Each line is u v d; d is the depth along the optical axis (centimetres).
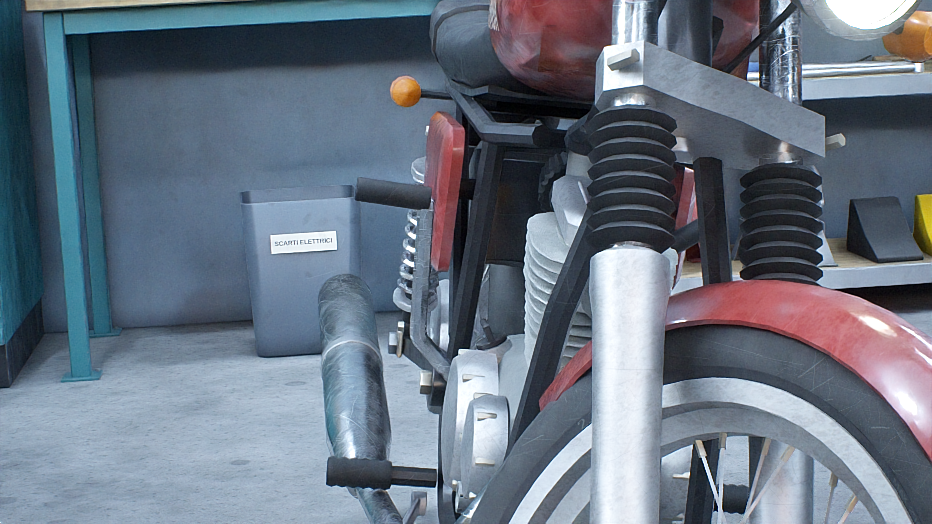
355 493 219.3
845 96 425.7
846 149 478.6
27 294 435.3
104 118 460.4
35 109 458.5
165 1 398.6
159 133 462.1
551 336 166.3
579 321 185.0
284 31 461.3
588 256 163.3
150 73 459.8
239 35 460.5
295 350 424.8
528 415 170.3
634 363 141.4
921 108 478.8
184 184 464.5
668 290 144.8
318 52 462.8
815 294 139.6
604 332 142.8
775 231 155.4
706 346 145.0
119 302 467.3
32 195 453.7
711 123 153.6
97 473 332.7
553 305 165.2
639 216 144.4
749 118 153.6
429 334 267.5
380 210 469.9
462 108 232.4
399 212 470.4
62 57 401.3
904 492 128.2
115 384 404.8
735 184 477.2
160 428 363.6
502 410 190.5
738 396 142.0
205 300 469.2
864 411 132.1
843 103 476.8
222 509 306.7
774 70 161.1
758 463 151.5
